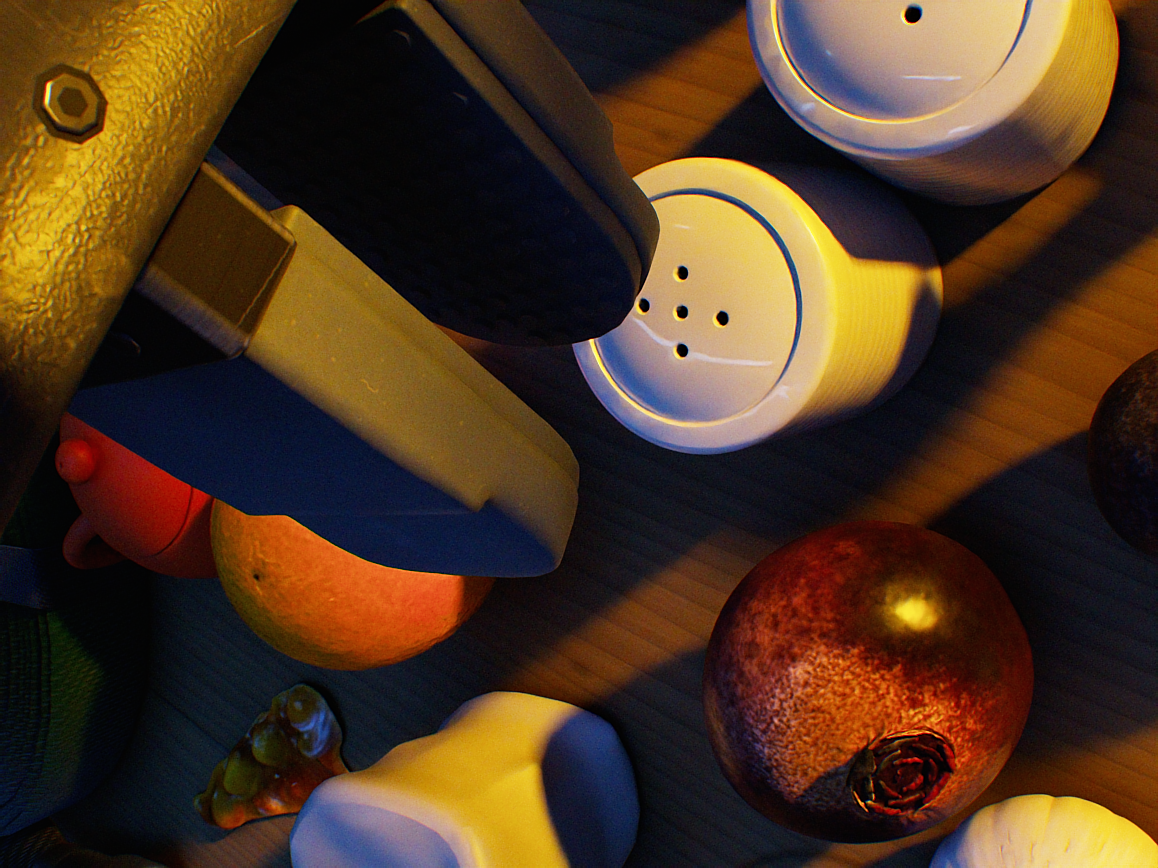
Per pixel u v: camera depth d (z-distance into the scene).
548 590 0.301
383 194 0.116
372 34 0.094
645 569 0.283
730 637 0.206
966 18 0.149
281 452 0.093
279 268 0.076
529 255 0.119
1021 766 0.237
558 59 0.106
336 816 0.254
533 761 0.277
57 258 0.058
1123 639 0.221
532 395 0.293
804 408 0.179
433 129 0.104
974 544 0.236
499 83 0.099
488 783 0.263
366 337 0.084
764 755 0.200
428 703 0.333
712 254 0.177
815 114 0.166
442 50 0.094
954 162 0.167
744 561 0.267
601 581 0.291
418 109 0.101
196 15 0.065
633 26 0.258
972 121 0.154
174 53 0.064
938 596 0.194
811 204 0.176
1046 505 0.226
